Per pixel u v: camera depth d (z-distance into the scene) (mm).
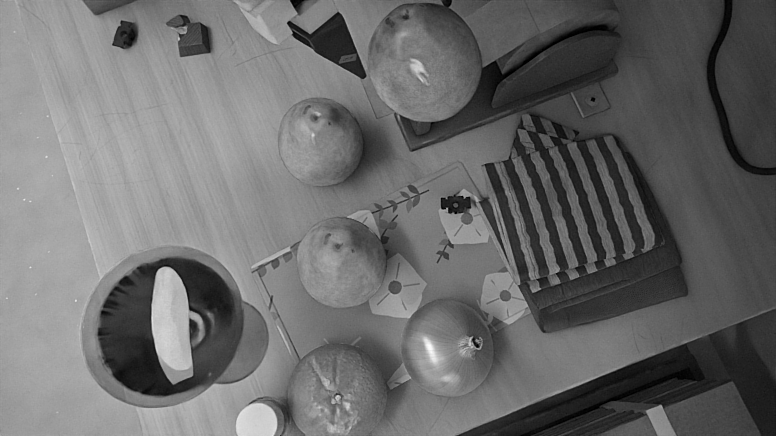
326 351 580
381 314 645
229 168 683
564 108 698
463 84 473
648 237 631
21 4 728
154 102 701
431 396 628
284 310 647
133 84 706
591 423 1184
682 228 667
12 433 1445
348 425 561
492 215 659
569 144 673
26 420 1451
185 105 700
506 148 687
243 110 699
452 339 570
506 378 632
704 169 681
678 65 709
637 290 641
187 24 705
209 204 674
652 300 637
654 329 643
